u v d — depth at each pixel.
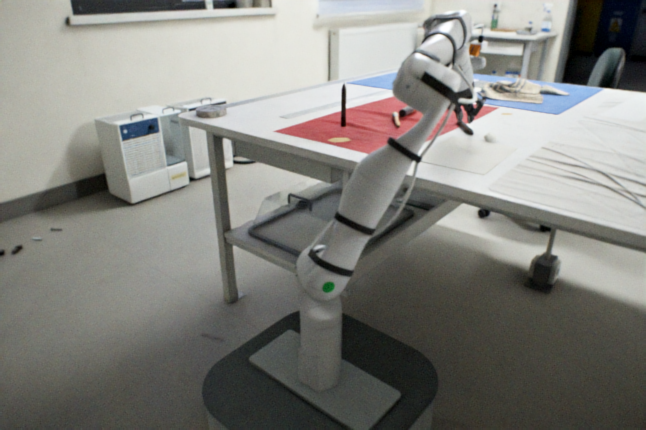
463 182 1.030
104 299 1.925
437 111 0.848
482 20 5.115
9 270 2.123
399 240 1.659
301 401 1.064
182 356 1.626
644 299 1.919
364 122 1.489
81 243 2.350
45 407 1.424
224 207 1.728
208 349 1.658
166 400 1.451
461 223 2.547
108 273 2.101
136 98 2.990
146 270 2.124
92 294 1.956
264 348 1.206
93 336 1.719
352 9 4.314
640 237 0.813
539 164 1.133
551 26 4.715
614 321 1.792
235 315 1.831
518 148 1.249
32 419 1.383
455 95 0.845
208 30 3.257
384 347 1.224
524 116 1.564
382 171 0.881
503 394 1.471
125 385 1.505
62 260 2.202
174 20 3.043
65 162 2.760
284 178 3.153
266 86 3.810
